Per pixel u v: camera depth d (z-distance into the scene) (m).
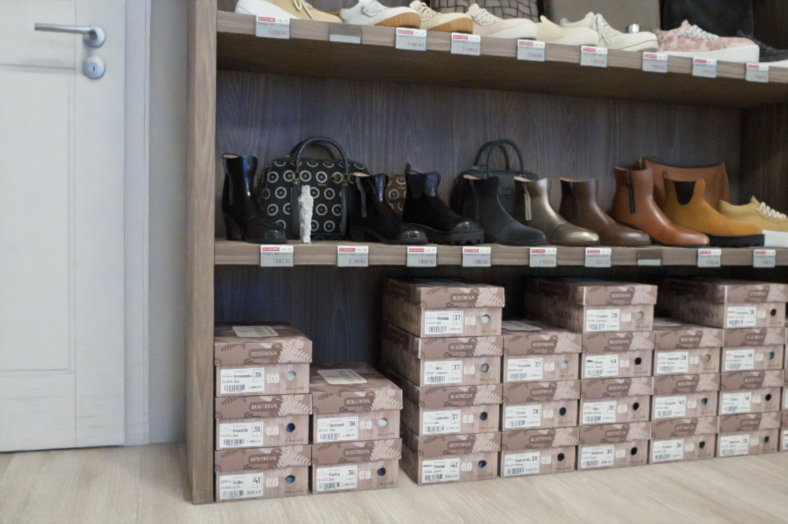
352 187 1.922
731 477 1.799
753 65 1.894
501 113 2.171
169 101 1.937
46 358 1.865
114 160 1.882
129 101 1.898
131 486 1.661
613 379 1.832
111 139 1.877
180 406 1.992
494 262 1.726
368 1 1.757
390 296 1.895
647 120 2.311
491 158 2.046
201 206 1.530
